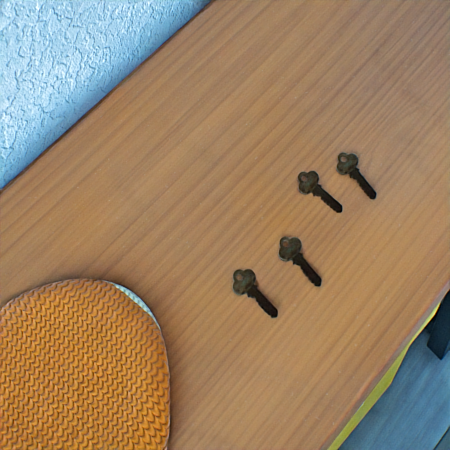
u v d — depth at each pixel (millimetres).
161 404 691
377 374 726
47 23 780
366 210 798
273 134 838
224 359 727
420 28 906
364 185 808
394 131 842
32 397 693
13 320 725
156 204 799
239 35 898
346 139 836
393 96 862
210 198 803
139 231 785
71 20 804
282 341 735
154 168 818
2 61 759
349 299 755
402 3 923
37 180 810
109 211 795
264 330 740
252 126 843
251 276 762
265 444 692
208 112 850
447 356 1231
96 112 849
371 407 1194
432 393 1204
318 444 693
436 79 873
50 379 701
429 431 1178
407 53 889
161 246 778
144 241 780
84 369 705
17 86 792
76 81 859
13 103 800
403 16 914
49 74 820
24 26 758
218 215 794
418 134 840
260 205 800
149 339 718
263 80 870
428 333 1248
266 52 888
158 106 853
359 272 767
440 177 817
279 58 884
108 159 823
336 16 913
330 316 747
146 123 843
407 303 753
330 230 788
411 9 919
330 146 832
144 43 917
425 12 917
